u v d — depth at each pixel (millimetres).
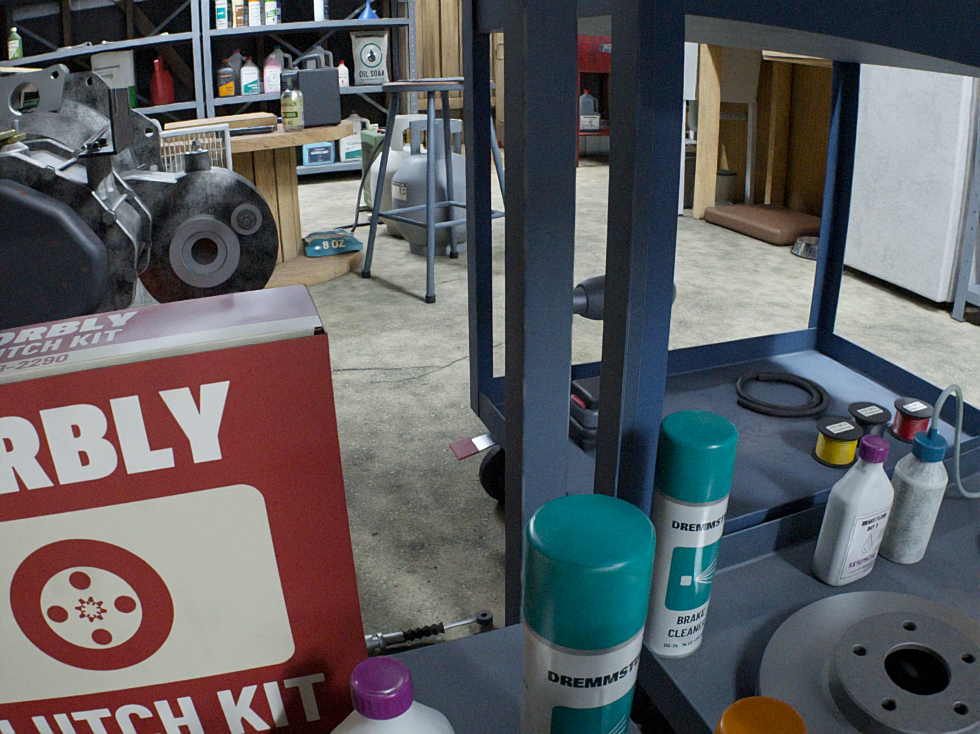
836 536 693
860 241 2224
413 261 2466
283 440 366
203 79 4049
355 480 1195
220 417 350
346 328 1866
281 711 436
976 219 1793
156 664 391
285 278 2173
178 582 376
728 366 1262
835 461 937
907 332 1830
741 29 640
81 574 353
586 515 359
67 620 359
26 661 359
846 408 1101
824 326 1309
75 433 325
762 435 1027
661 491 586
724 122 3564
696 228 2956
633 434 638
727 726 233
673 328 1845
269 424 361
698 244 2693
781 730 228
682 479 563
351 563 409
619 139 514
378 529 1069
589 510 363
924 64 789
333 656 431
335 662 434
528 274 486
